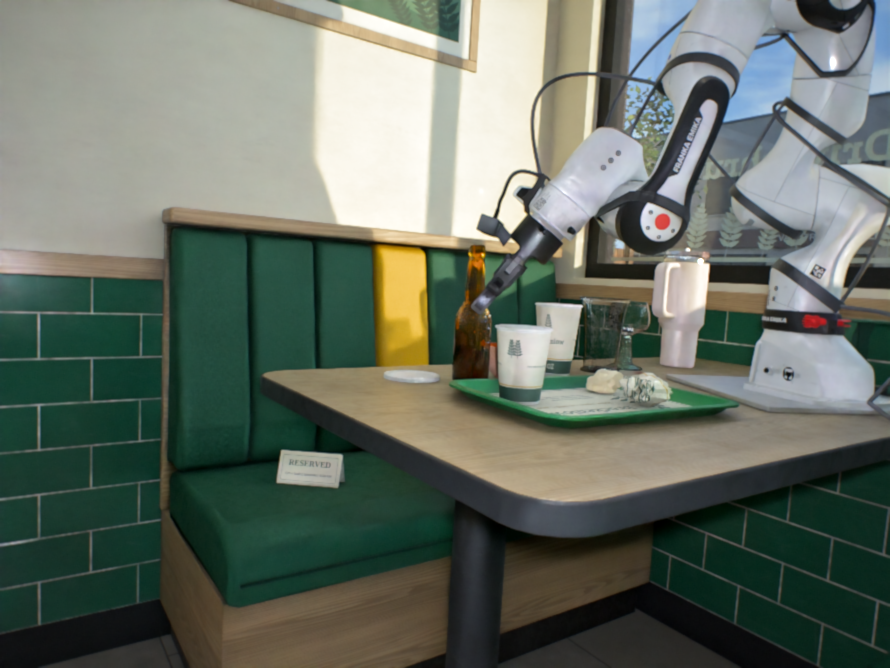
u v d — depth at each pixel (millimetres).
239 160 1569
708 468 617
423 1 1806
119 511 1492
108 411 1456
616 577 1715
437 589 1370
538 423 775
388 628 1308
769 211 1076
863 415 959
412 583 1330
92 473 1451
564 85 2085
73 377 1409
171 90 1466
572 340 1202
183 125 1488
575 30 2043
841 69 961
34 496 1391
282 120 1619
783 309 1077
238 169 1570
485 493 537
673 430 779
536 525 501
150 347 1492
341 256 1642
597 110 2035
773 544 1516
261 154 1598
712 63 901
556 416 730
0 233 1313
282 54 1601
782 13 925
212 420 1437
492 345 1167
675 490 559
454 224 1952
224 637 1112
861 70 961
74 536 1444
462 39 1894
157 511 1540
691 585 1699
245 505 1225
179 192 1499
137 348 1476
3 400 1340
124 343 1460
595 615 1729
